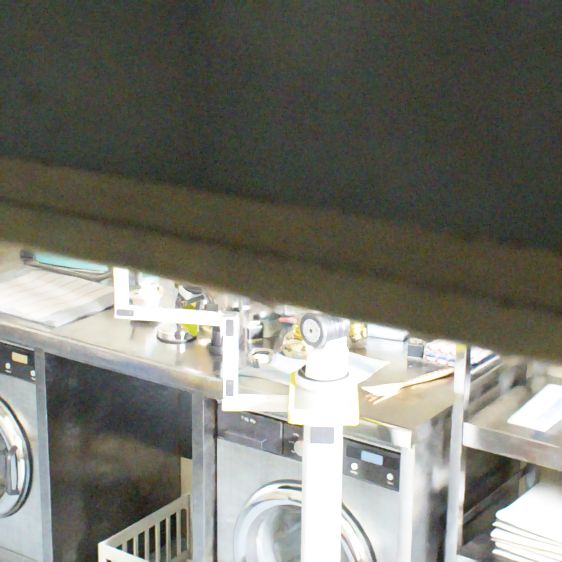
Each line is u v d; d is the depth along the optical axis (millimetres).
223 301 4231
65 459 4150
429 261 740
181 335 3789
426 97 727
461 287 733
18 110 903
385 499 3464
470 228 729
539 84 688
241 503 3748
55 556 4189
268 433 3630
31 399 4141
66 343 3890
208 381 3614
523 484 3898
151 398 4448
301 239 786
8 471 4143
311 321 3229
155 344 3851
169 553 4457
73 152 883
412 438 3293
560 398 3533
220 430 3726
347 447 3489
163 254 845
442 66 717
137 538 4301
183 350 3806
